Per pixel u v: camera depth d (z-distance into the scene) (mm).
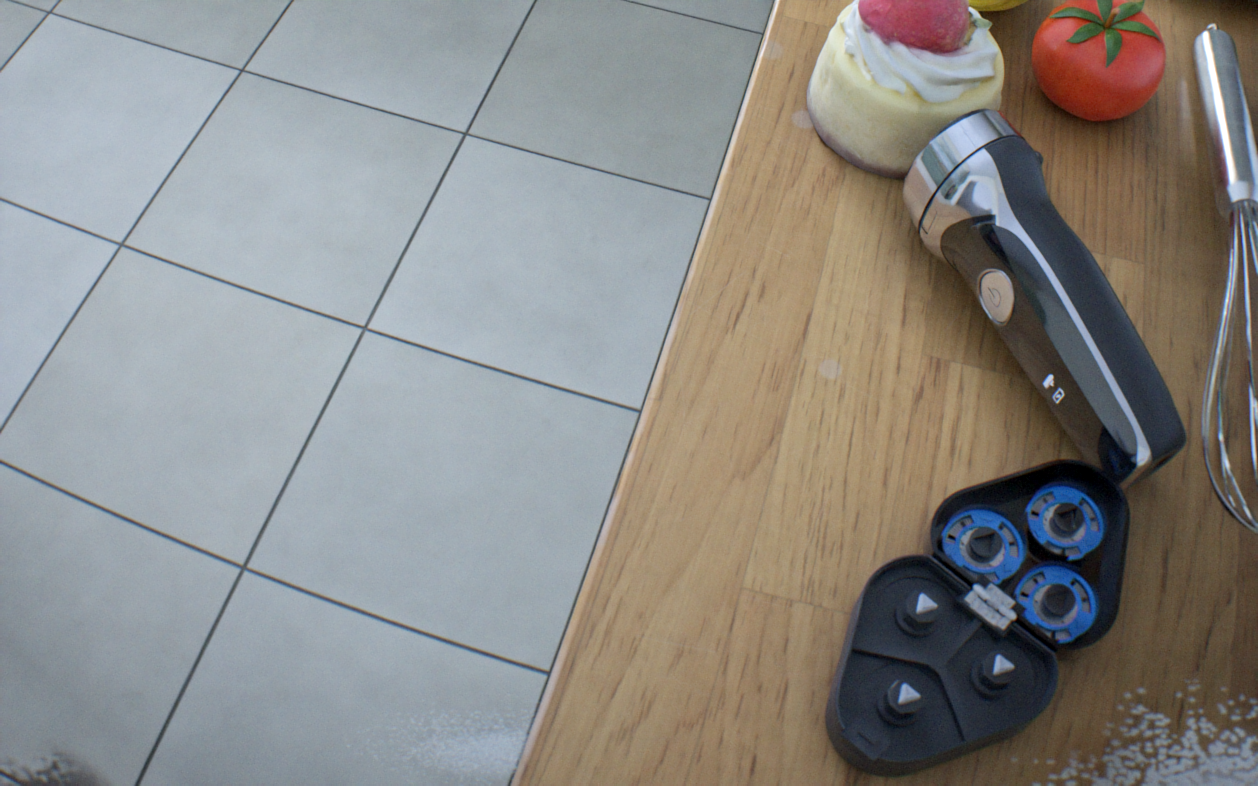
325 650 1212
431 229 1639
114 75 1791
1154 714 355
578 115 1808
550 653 1234
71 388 1409
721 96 1855
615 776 340
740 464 425
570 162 1745
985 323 474
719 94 1858
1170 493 420
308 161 1706
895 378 454
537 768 340
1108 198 525
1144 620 382
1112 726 353
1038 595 382
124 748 1095
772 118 547
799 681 366
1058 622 374
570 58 1890
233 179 1671
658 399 442
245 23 1892
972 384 453
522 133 1775
